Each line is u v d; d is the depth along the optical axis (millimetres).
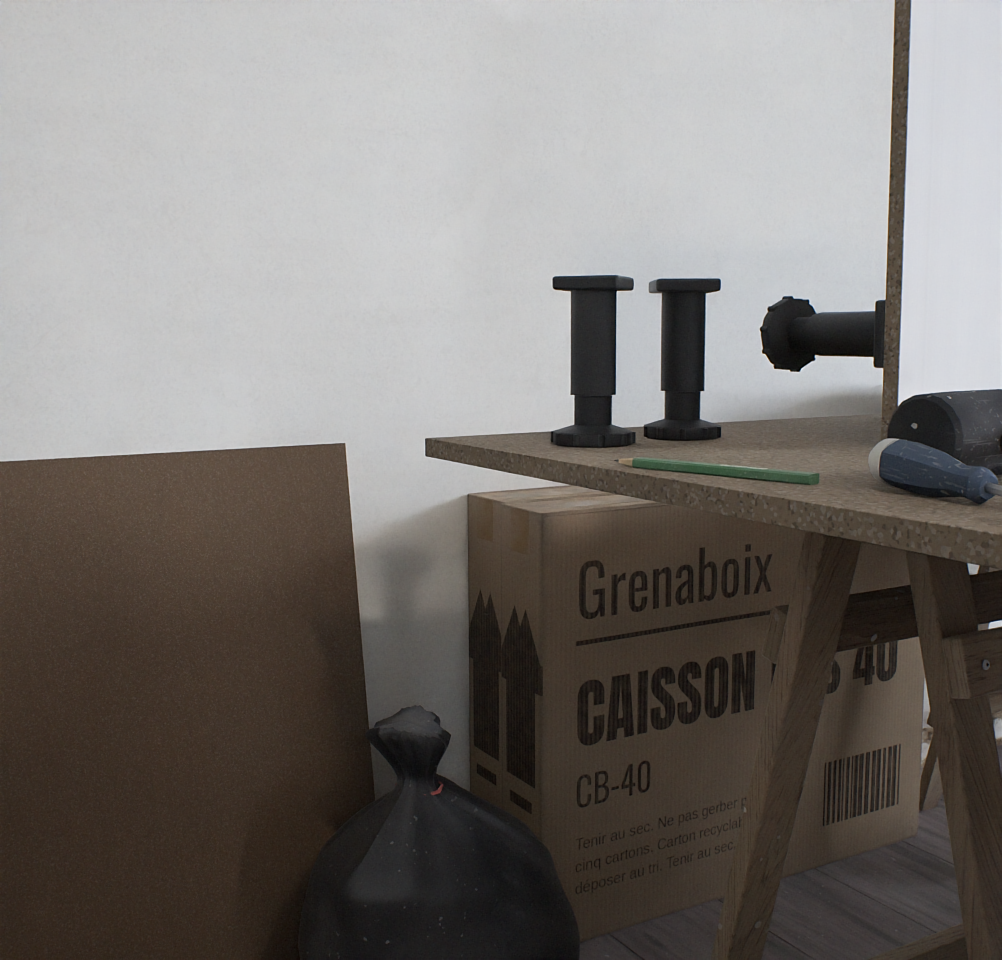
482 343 1735
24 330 1417
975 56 1019
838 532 676
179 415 1522
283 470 1592
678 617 1682
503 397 1762
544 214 1765
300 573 1595
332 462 1628
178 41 1472
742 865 1001
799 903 1766
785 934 1675
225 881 1520
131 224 1467
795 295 2034
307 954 1298
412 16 1626
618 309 1851
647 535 1639
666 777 1702
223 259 1530
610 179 1818
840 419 1350
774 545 1761
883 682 1913
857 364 2126
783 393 2043
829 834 1886
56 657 1434
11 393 1417
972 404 760
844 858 1911
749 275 1978
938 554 615
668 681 1684
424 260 1674
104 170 1444
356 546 1667
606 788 1648
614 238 1833
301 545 1598
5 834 1394
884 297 2143
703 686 1719
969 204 1034
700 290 1080
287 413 1595
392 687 1719
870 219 2106
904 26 981
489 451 1024
